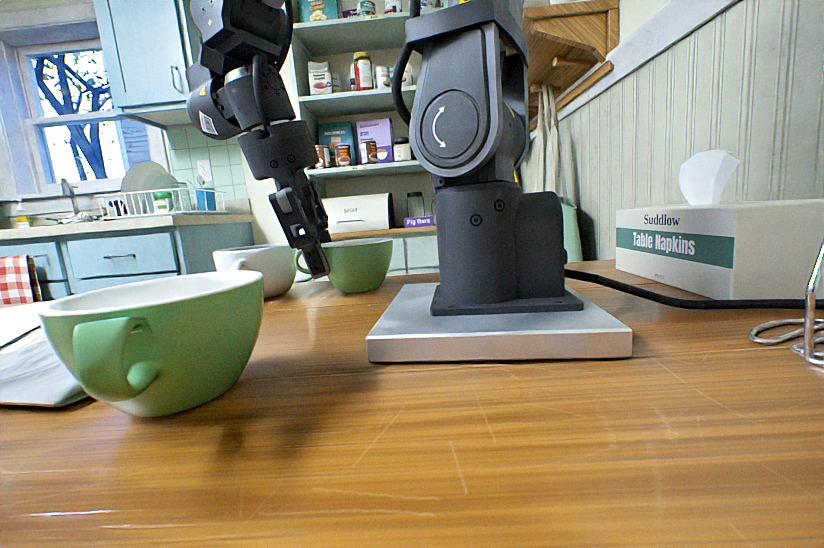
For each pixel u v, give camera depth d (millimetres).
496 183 225
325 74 1544
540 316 214
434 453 127
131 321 123
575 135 809
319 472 122
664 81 510
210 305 154
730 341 200
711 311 252
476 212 226
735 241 255
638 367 178
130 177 1491
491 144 203
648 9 532
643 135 567
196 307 150
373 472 120
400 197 1840
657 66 522
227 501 113
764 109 367
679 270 315
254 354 242
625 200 631
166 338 145
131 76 1513
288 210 338
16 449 151
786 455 113
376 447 133
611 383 165
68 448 149
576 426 136
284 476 122
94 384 113
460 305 236
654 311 262
